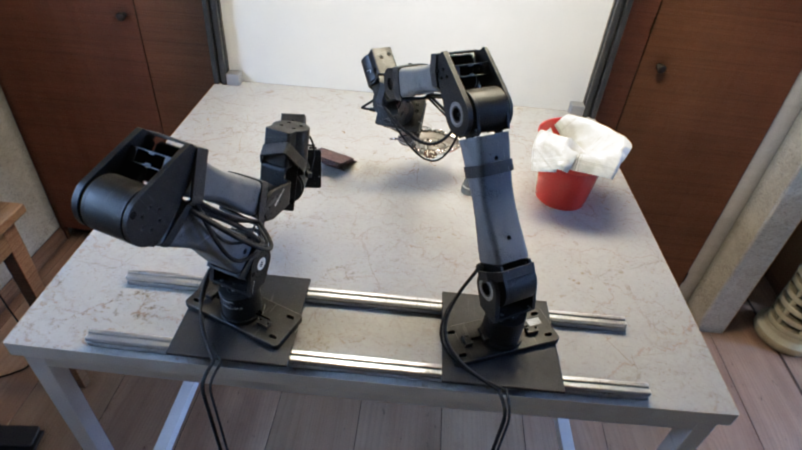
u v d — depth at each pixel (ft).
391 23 4.883
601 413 2.689
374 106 3.394
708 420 2.671
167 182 1.810
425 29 4.897
